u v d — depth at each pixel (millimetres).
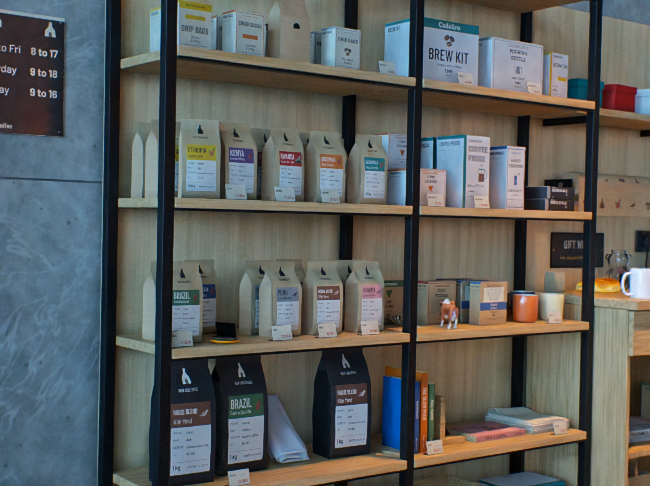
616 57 3941
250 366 2762
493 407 3587
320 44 2897
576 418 3458
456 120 3440
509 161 3209
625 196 3803
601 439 3376
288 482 2652
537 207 3325
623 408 3308
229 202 2520
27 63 2548
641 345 3309
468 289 3230
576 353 3459
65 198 2622
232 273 2923
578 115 3548
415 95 2886
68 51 2616
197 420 2587
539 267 3712
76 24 2627
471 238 3499
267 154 2727
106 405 2669
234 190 2559
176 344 2468
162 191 2419
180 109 2808
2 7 2512
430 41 2993
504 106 3324
